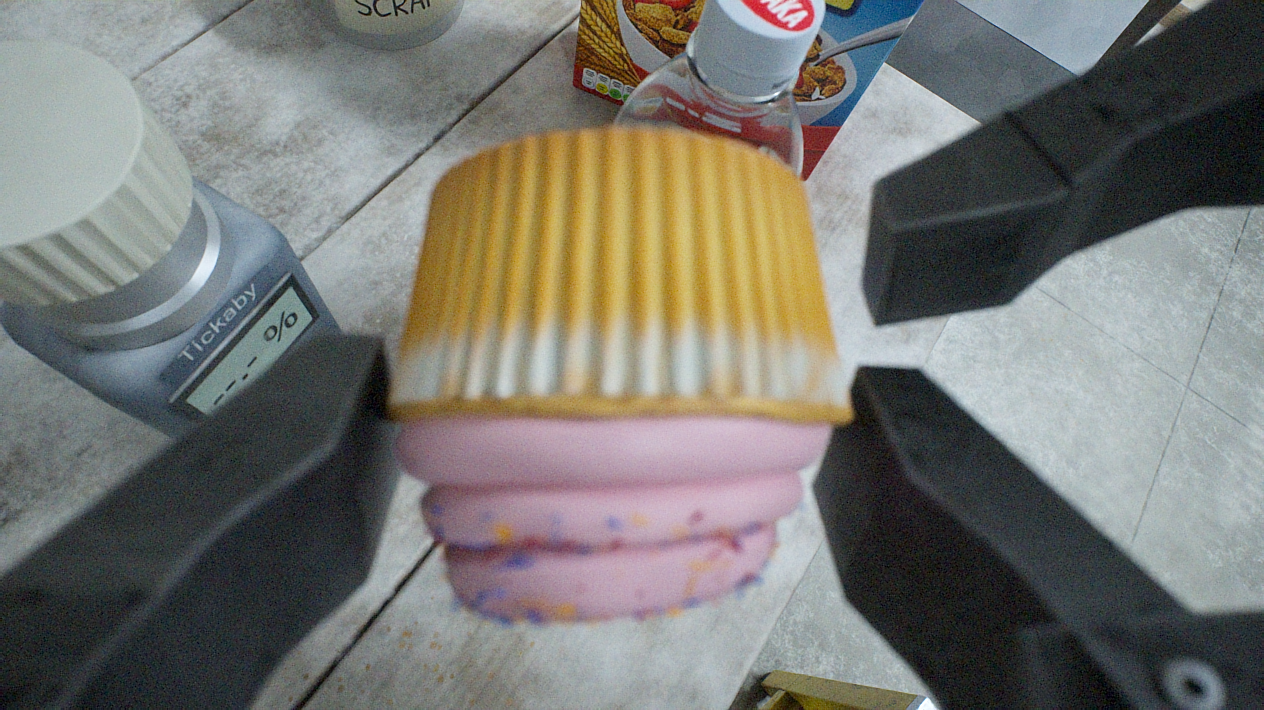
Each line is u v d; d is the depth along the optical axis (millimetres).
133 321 209
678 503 68
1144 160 90
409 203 395
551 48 453
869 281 105
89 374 217
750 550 77
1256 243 1650
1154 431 1410
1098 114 88
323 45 429
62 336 218
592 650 319
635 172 72
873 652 1167
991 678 72
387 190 396
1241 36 88
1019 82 548
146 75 403
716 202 74
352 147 404
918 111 477
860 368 90
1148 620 61
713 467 68
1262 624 59
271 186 387
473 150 414
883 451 82
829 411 76
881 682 1150
